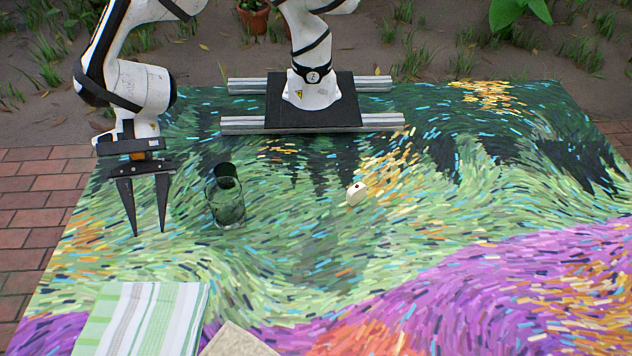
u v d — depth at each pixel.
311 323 0.772
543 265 0.871
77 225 0.922
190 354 0.703
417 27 3.510
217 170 0.987
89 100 0.718
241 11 3.203
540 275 0.854
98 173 1.037
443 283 0.836
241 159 1.083
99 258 0.863
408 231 0.926
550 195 1.012
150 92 0.762
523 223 0.949
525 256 0.886
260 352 0.729
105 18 0.660
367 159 1.091
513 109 1.260
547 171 1.071
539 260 0.879
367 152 1.111
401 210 0.969
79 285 0.819
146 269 0.847
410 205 0.981
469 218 0.956
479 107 1.265
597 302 0.814
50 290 0.811
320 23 1.031
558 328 0.775
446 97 1.300
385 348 0.742
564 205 0.990
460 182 1.038
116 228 0.918
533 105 1.276
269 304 0.797
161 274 0.839
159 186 0.820
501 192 1.016
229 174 0.978
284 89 1.220
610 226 0.948
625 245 0.912
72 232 0.909
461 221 0.950
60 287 0.816
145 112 0.821
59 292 0.808
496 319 0.785
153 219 0.938
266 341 0.747
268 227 0.927
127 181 0.809
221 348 0.732
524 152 1.122
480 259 0.878
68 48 3.074
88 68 0.689
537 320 0.785
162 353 0.716
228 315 0.780
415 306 0.800
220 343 0.738
